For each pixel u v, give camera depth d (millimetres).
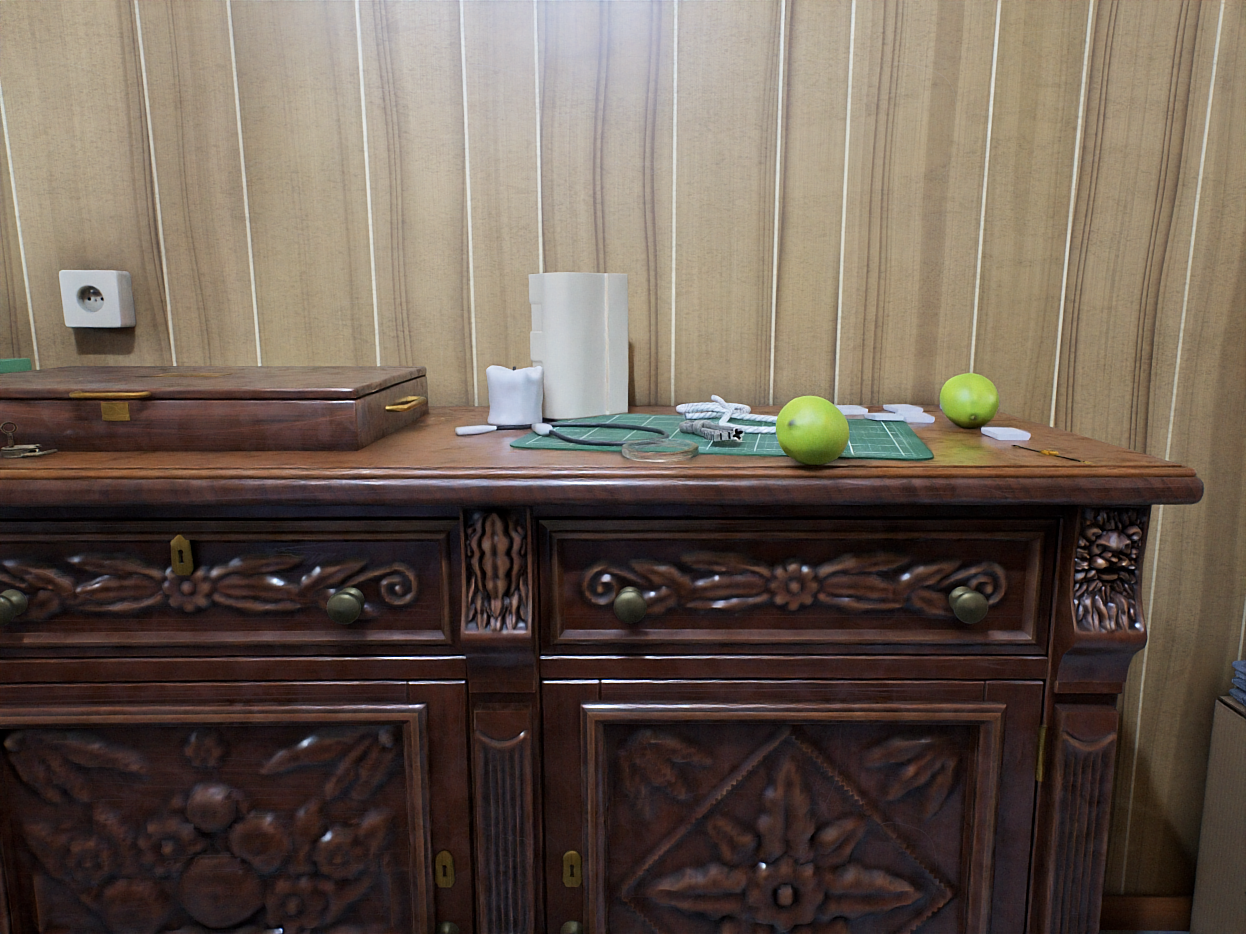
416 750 918
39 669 916
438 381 1344
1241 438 1359
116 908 960
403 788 952
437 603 910
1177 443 1360
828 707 912
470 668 899
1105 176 1289
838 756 944
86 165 1288
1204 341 1332
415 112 1273
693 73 1263
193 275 1316
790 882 957
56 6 1250
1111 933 1496
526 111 1273
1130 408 1350
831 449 816
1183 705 1438
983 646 910
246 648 912
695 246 1307
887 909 964
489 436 1030
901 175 1288
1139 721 1443
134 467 844
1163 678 1430
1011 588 907
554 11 1249
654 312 1325
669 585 903
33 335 1332
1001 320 1326
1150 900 1493
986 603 867
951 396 1073
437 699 922
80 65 1264
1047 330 1329
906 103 1271
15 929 971
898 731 939
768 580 904
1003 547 899
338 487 830
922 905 976
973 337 1331
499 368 1126
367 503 835
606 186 1292
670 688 920
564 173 1288
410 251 1309
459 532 891
